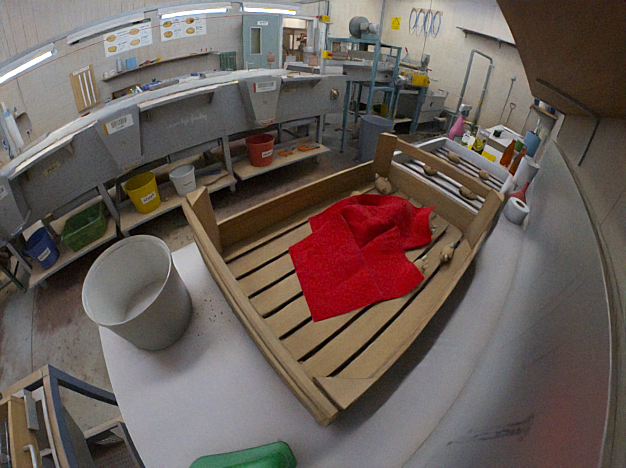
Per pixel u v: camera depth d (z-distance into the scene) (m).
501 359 0.256
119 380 0.269
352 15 4.260
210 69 3.426
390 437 0.258
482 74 3.770
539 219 0.519
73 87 1.871
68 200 1.084
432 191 0.610
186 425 0.248
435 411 0.282
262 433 0.259
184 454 0.212
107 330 0.330
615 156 0.160
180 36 2.643
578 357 0.098
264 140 2.097
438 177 0.830
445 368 0.336
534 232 0.510
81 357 0.895
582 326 0.117
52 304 1.074
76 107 2.120
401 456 0.233
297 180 2.408
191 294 0.420
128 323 0.240
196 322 0.379
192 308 0.399
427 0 3.529
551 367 0.130
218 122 1.651
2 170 0.776
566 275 0.207
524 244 0.559
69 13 1.035
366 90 4.299
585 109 0.265
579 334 0.115
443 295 0.352
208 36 2.956
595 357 0.076
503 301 0.435
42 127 1.779
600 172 0.215
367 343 0.376
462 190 0.724
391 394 0.310
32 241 0.946
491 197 0.459
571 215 0.277
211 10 1.250
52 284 1.196
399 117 3.546
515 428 0.113
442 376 0.326
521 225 0.664
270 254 0.489
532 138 1.341
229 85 1.509
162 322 0.297
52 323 0.970
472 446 0.146
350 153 2.990
